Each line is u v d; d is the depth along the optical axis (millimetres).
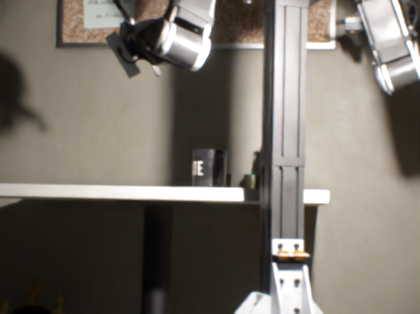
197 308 2271
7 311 2330
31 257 2334
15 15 2393
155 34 1331
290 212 1410
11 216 2349
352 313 2224
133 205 2313
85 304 2307
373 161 2248
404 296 2213
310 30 2273
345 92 2271
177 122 2317
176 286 2282
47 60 2372
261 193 1454
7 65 2384
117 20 2335
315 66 2285
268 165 1421
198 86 2318
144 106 2331
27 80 2374
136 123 2330
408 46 1514
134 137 2327
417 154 2237
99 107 2345
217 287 2269
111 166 2328
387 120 2252
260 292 1437
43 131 2358
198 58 1316
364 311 2221
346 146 2259
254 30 2290
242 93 2302
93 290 2307
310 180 2263
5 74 2383
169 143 2315
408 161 2238
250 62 2306
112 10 2339
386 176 2241
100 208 2323
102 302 2302
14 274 2335
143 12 2329
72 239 2325
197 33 1355
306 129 2275
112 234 2313
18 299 2329
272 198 1402
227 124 2300
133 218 2310
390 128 2250
